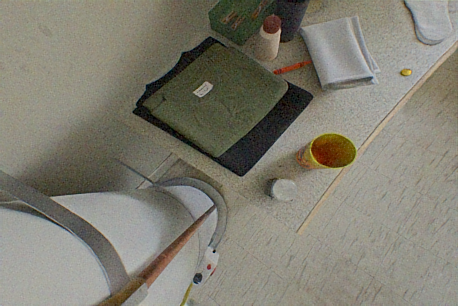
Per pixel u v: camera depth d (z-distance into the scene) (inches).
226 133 19.33
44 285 9.20
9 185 13.21
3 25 14.94
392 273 49.49
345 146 16.64
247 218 52.35
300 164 19.99
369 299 48.46
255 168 20.30
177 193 34.07
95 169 31.67
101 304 8.95
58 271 9.92
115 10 19.01
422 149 55.89
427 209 52.48
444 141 56.31
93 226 13.31
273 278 49.33
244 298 48.62
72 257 10.81
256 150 20.02
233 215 52.59
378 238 51.03
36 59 17.09
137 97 22.42
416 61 22.69
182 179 54.89
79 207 15.08
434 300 48.56
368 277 49.30
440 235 51.22
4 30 15.09
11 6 14.71
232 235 51.51
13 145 20.33
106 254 12.24
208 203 44.96
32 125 20.17
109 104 24.85
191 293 49.06
